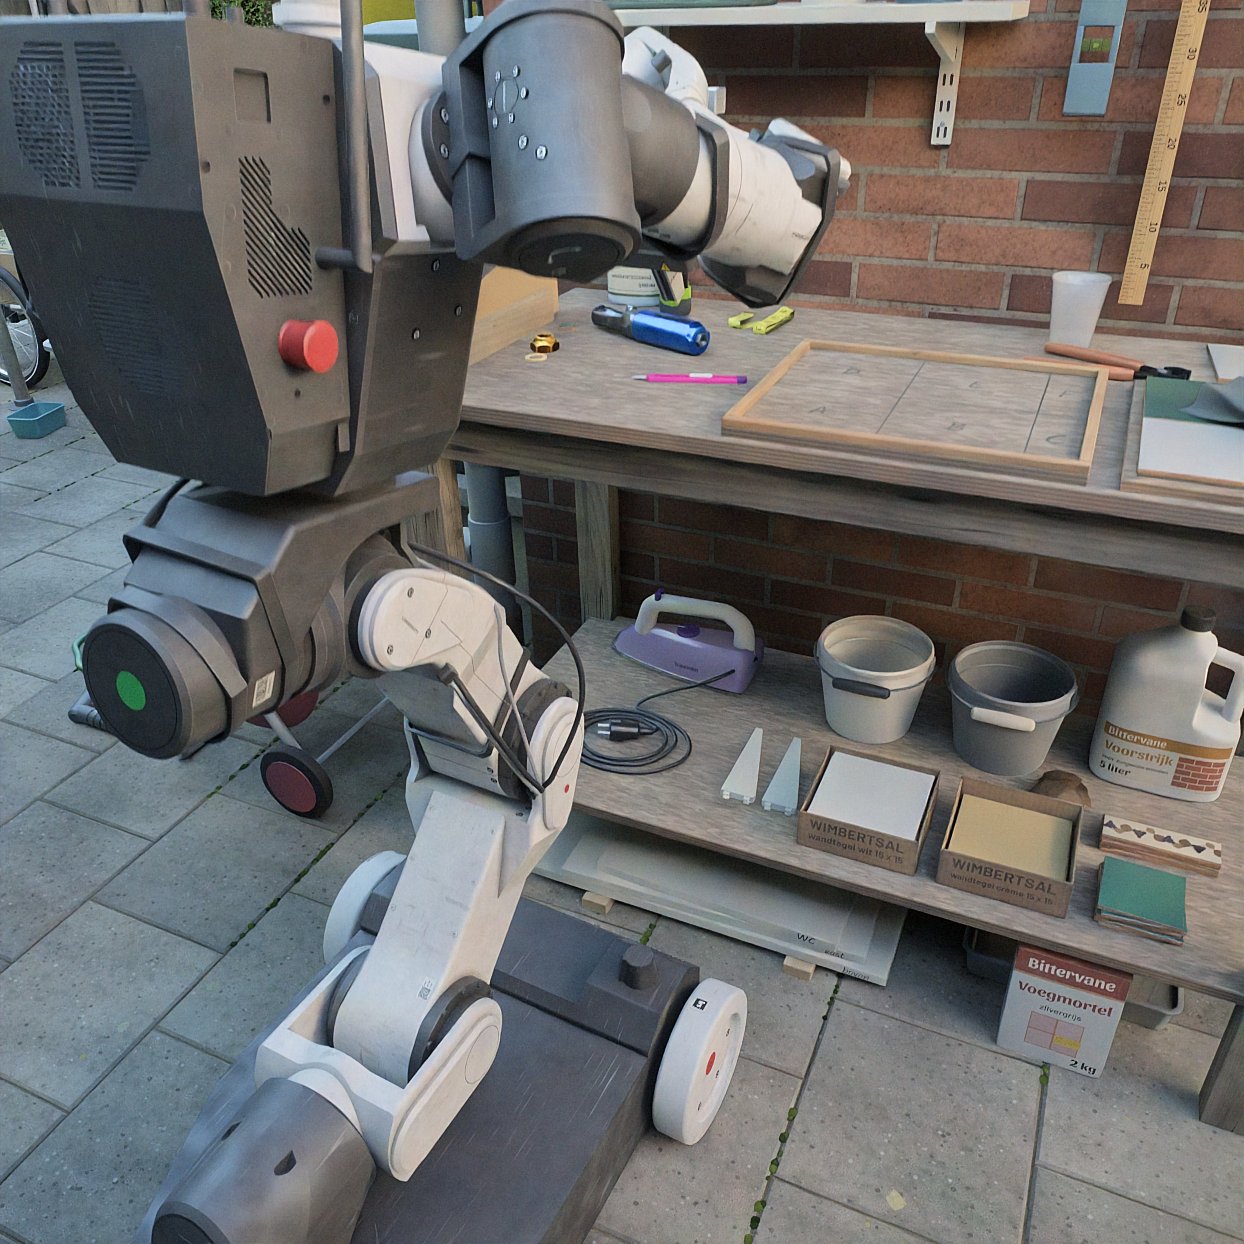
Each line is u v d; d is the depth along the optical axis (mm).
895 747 1695
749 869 1690
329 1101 1062
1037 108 1392
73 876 1821
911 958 1623
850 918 1619
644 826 1562
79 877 1819
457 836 1204
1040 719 1550
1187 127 1334
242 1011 1569
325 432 739
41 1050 1519
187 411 715
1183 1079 1435
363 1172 1045
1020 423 1159
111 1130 1408
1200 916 1375
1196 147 1340
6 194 679
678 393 1310
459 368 833
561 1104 1237
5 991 1611
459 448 1368
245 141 620
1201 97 1314
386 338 740
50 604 2652
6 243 4232
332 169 684
